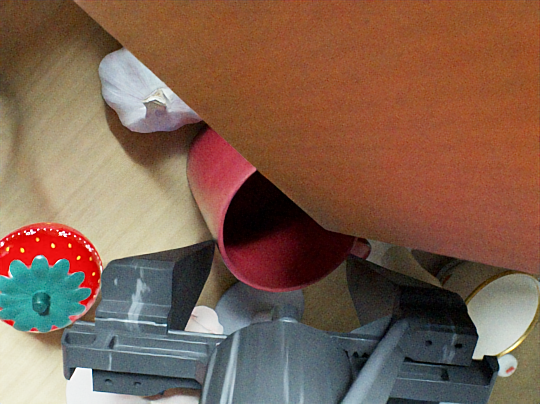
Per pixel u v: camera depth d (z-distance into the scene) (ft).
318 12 0.296
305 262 0.927
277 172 0.564
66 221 1.011
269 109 0.440
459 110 0.302
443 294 0.654
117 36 0.480
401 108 0.332
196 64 0.441
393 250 1.107
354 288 0.842
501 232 0.403
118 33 0.473
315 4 0.291
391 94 0.325
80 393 0.947
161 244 1.102
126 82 0.825
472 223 0.417
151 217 1.069
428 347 0.624
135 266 0.638
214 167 0.858
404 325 0.603
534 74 0.247
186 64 0.452
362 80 0.330
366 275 0.787
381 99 0.336
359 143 0.404
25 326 0.843
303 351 0.532
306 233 0.994
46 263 0.815
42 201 0.980
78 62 0.907
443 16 0.247
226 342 0.575
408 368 0.648
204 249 0.803
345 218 0.576
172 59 0.459
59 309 0.852
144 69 0.817
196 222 1.110
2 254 0.813
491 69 0.260
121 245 1.071
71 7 0.870
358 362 0.645
